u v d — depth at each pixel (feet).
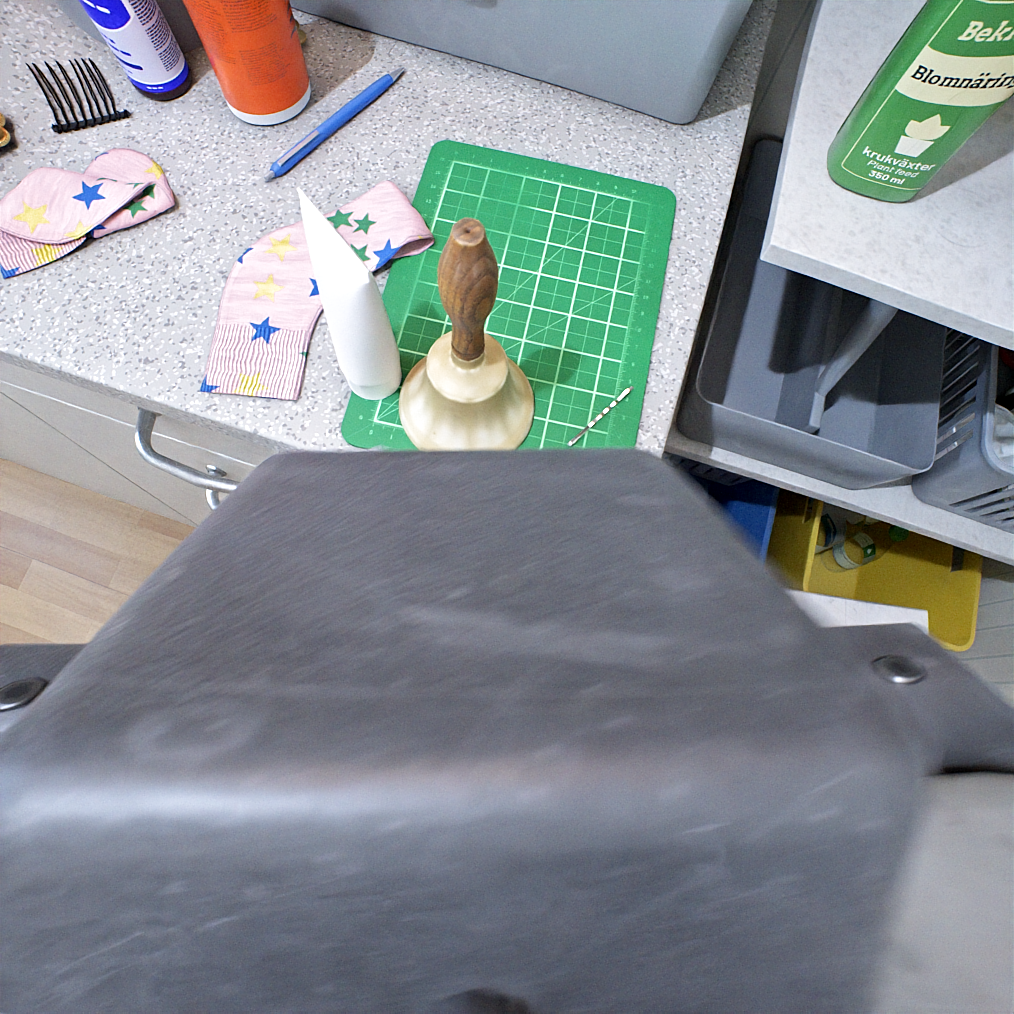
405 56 1.587
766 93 2.291
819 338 2.233
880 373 2.529
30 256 1.349
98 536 4.110
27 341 1.301
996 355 2.036
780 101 2.302
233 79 1.367
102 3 1.319
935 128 1.232
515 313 1.380
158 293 1.351
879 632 0.215
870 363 2.546
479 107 1.550
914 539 3.871
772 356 2.523
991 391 1.995
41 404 2.012
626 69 1.465
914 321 2.408
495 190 1.468
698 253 1.466
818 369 2.153
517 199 1.465
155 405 1.314
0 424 2.653
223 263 1.381
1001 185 1.467
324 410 1.299
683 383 2.479
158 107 1.496
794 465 2.328
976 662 3.231
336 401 1.307
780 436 2.127
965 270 1.391
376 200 1.418
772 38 2.106
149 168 1.434
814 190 1.422
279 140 1.486
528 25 1.438
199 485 1.564
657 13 1.308
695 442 2.412
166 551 4.114
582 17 1.375
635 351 1.373
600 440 1.310
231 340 1.321
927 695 0.182
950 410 2.252
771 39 2.110
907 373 2.351
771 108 2.340
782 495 3.962
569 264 1.424
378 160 1.484
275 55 1.336
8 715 0.170
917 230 1.413
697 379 2.079
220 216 1.415
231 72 1.350
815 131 1.477
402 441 1.281
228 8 1.222
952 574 3.430
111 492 3.582
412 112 1.533
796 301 2.605
